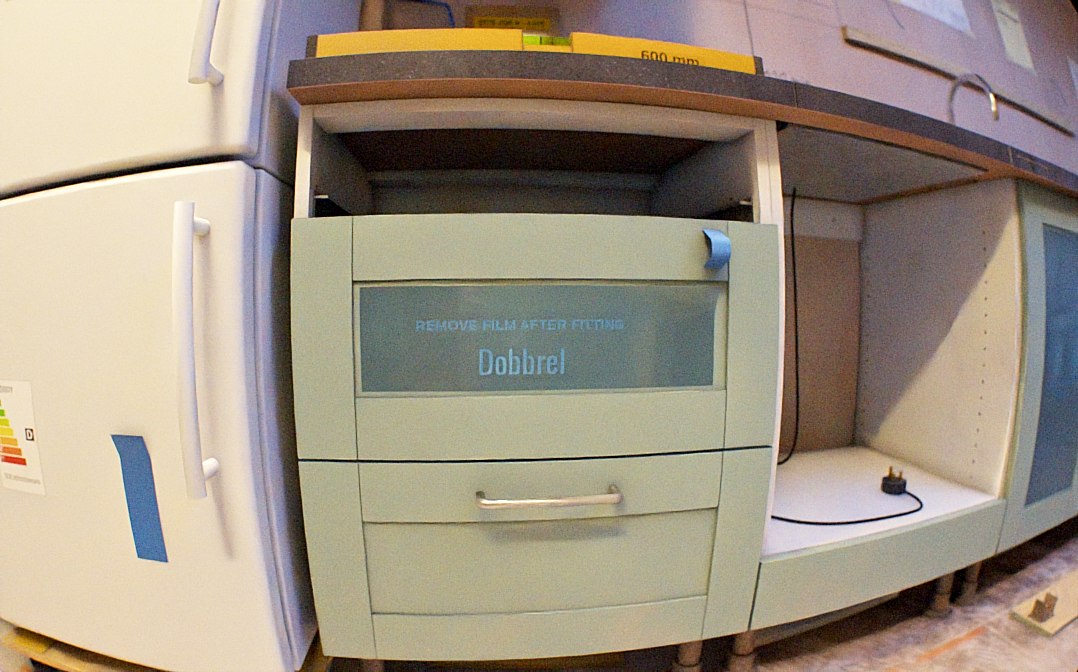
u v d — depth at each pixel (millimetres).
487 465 694
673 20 1239
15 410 560
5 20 514
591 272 686
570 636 718
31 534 573
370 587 701
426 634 705
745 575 728
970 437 887
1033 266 736
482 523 704
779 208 715
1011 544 776
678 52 685
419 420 685
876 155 788
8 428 561
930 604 876
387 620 701
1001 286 799
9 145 535
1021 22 1307
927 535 751
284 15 634
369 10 1195
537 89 657
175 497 584
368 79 615
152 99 550
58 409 566
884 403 1205
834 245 1302
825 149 803
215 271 571
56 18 525
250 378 605
